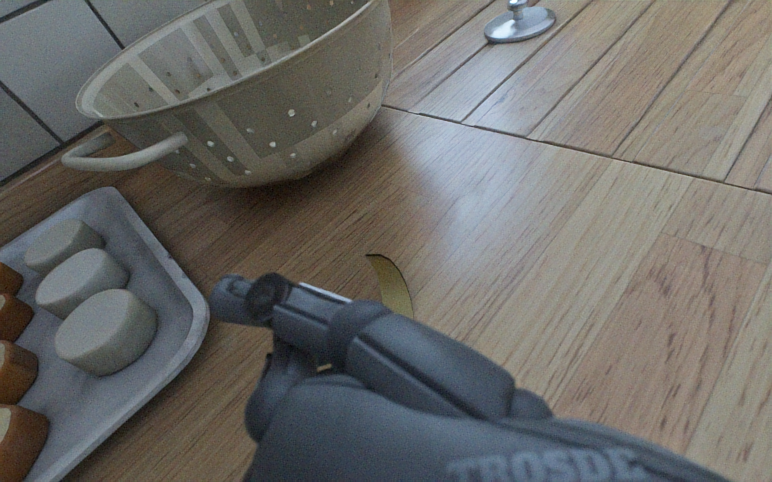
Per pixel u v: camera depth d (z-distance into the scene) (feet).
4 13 1.089
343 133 0.864
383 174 0.975
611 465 0.177
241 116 0.715
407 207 0.870
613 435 0.198
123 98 1.008
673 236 0.642
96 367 0.743
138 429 0.685
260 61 1.291
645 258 0.631
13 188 1.179
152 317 0.817
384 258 0.661
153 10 1.320
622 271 0.627
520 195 0.798
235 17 1.218
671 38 1.015
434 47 1.401
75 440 0.694
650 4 1.176
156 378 0.681
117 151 1.331
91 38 1.235
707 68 0.896
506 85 1.099
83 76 1.255
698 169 0.717
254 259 0.898
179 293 0.835
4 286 1.035
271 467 0.239
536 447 0.189
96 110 0.863
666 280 0.597
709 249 0.611
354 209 0.916
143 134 0.756
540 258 0.686
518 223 0.751
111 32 1.277
